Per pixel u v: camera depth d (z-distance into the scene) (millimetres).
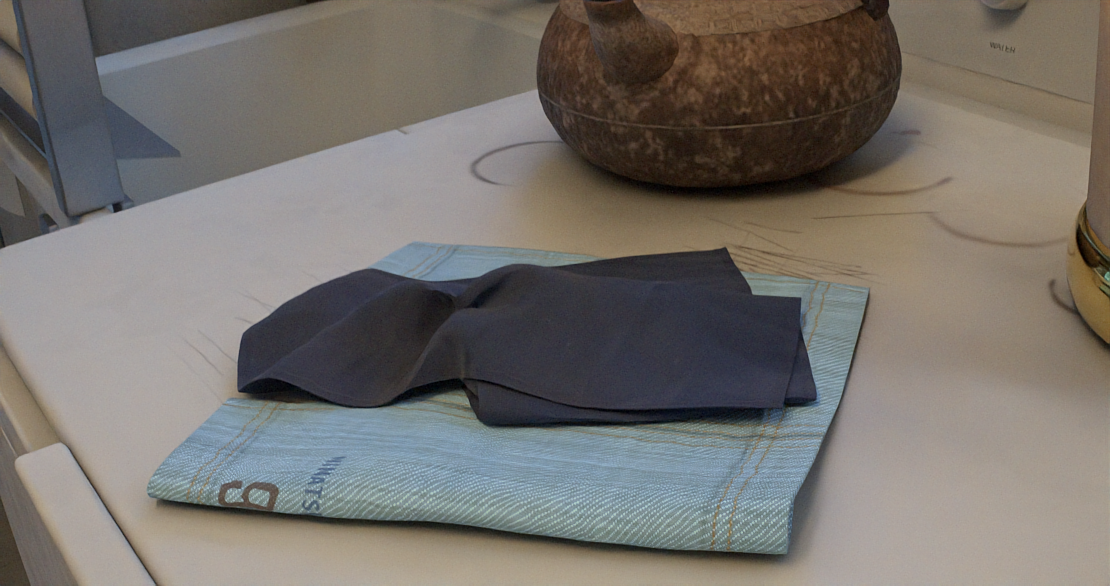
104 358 554
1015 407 463
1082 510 406
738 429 458
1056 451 436
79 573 419
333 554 420
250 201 704
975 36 797
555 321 491
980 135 707
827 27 621
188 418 503
